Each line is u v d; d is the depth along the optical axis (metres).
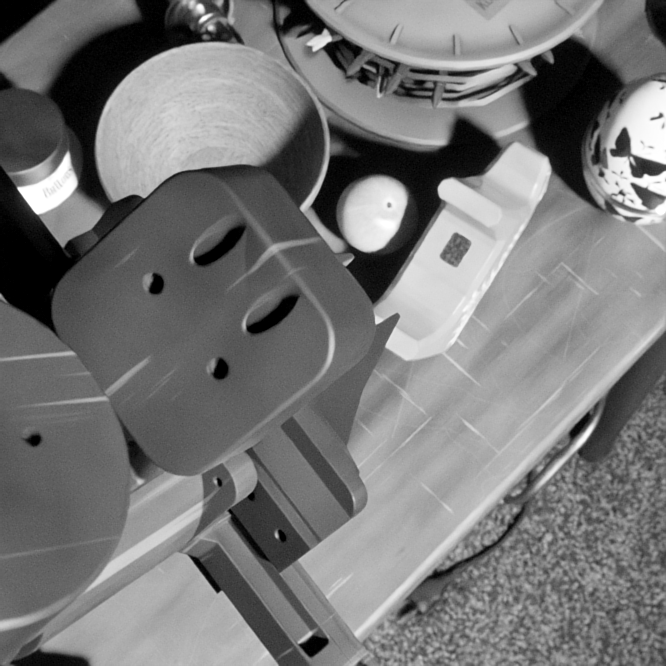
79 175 0.855
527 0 0.810
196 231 0.293
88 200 0.862
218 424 0.297
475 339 0.834
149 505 0.346
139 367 0.301
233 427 0.296
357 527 0.796
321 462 0.369
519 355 0.831
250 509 0.370
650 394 1.636
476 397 0.822
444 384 0.825
